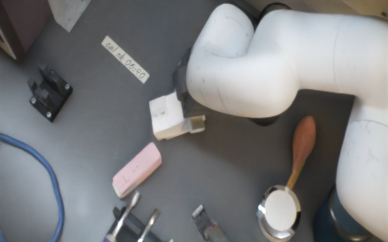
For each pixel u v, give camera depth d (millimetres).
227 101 714
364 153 647
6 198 977
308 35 657
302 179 971
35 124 1023
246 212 954
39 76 1056
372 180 634
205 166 985
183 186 974
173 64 1055
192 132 919
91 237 949
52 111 1014
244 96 687
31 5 1000
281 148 991
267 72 664
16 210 969
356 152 653
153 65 1055
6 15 941
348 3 930
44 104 1008
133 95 1036
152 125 1014
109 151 1000
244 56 688
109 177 984
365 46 611
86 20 1094
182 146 999
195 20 1085
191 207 961
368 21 622
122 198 961
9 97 1043
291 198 923
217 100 726
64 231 954
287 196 925
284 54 671
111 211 963
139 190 974
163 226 951
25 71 1060
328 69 643
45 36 1085
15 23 980
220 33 737
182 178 979
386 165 639
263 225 913
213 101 733
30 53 1073
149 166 959
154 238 939
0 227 960
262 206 922
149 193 972
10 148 1009
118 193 961
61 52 1072
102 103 1032
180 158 991
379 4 882
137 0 1105
